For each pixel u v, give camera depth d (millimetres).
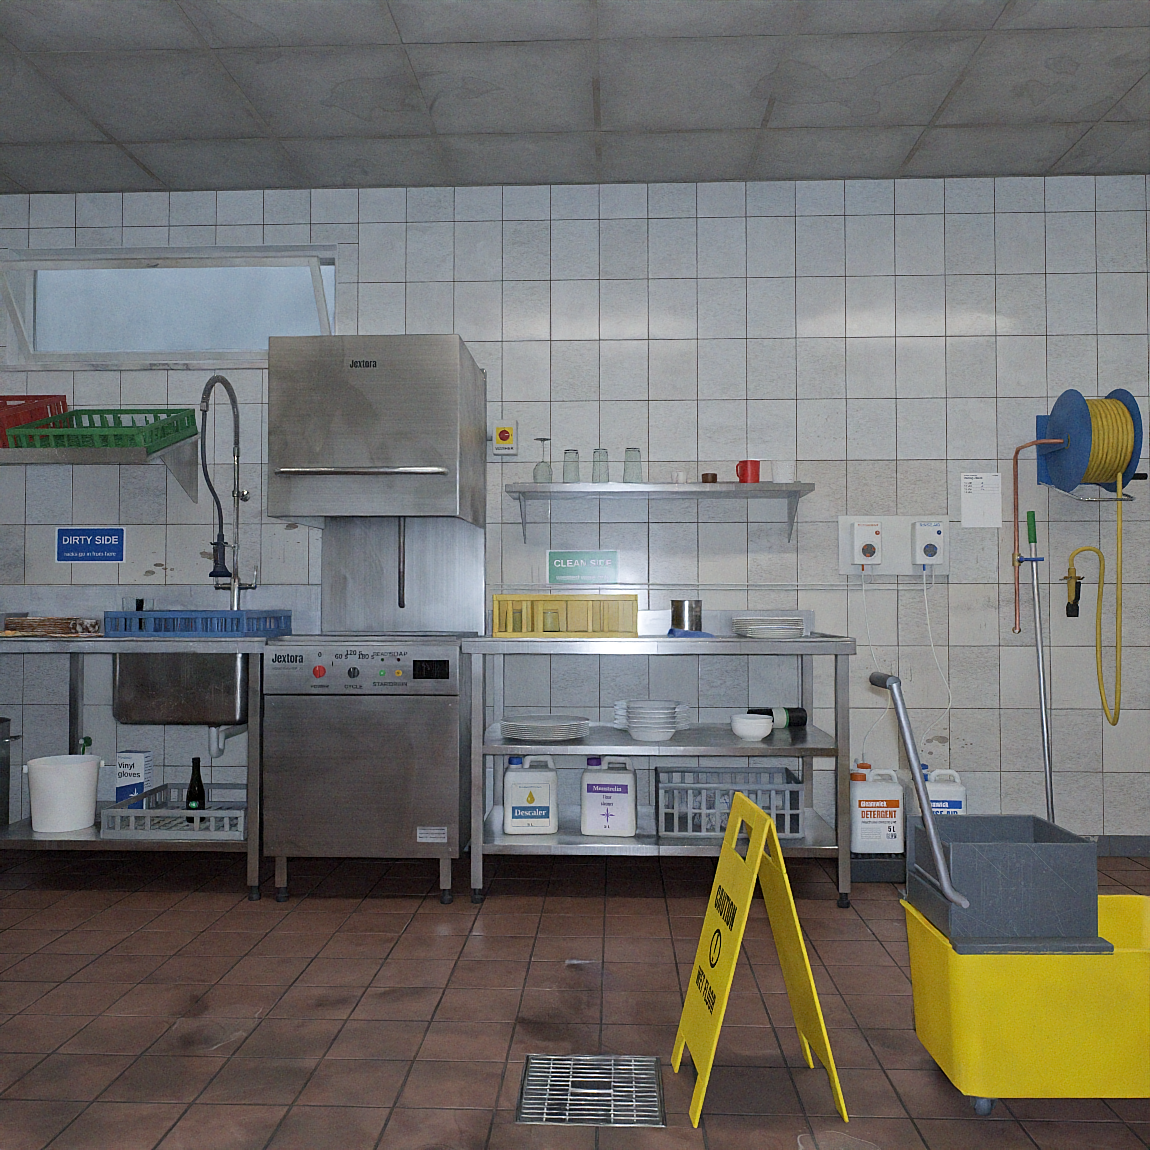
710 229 4084
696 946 2943
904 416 4034
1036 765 3980
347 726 3349
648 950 2910
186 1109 2007
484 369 4007
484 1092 2072
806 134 3673
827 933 3057
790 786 3428
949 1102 2030
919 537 3934
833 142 3737
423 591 3994
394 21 2954
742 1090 2080
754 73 3247
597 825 3466
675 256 4087
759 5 2875
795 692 4025
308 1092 2072
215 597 4109
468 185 4117
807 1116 1979
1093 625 3983
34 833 3512
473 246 4123
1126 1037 1897
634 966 2783
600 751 3353
